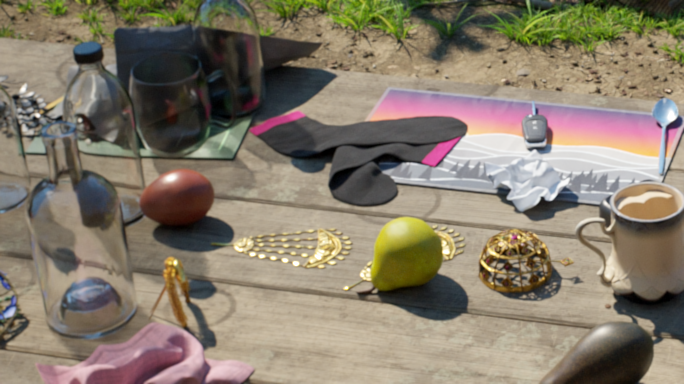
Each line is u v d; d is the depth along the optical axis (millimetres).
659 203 1986
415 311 1974
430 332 1943
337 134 2274
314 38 4211
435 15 4293
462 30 4224
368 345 1927
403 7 4332
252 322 1965
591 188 2157
